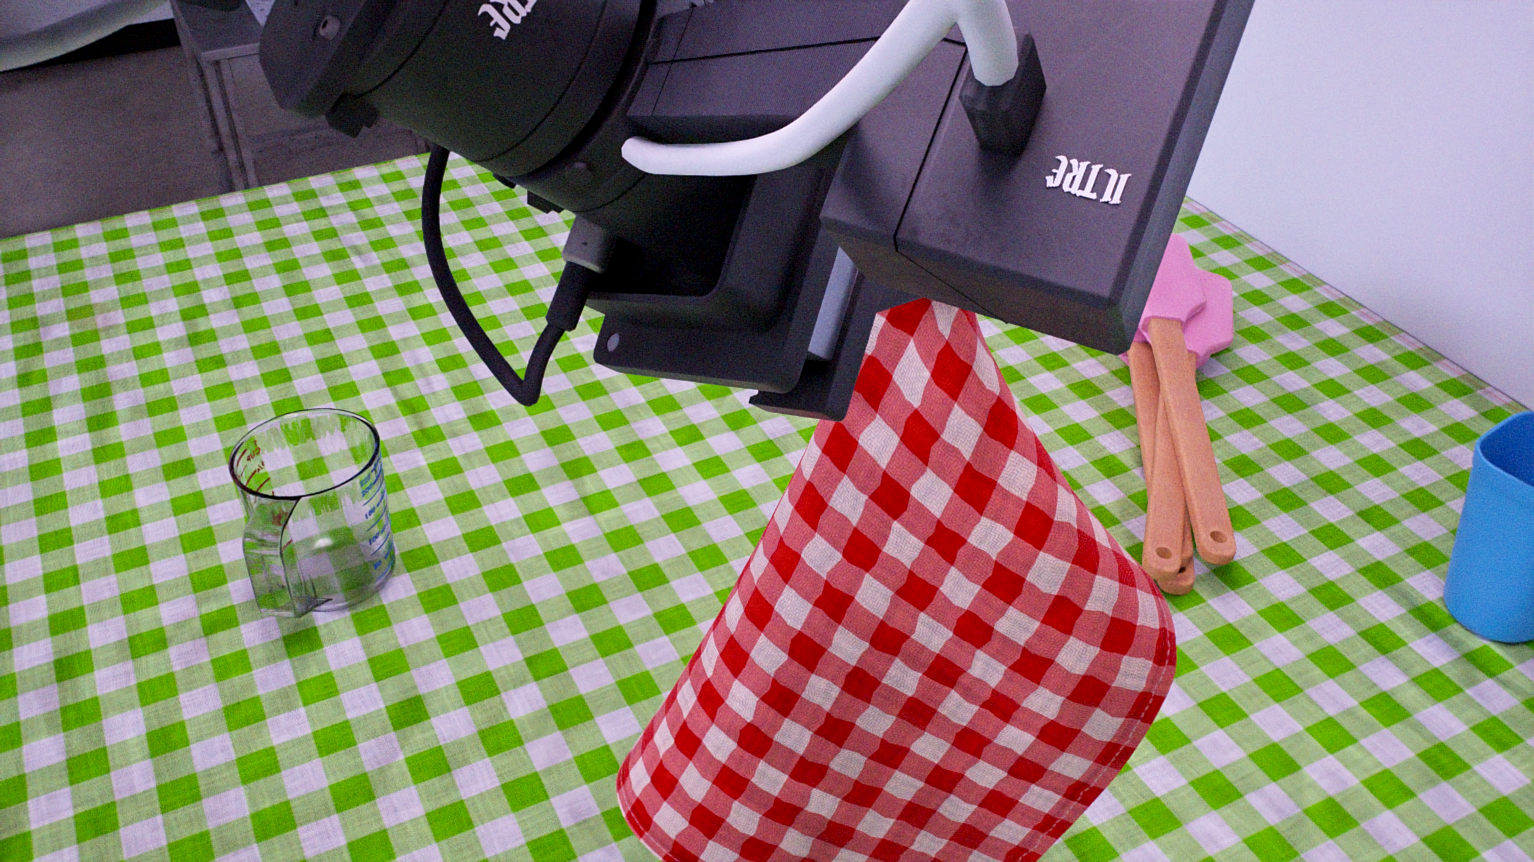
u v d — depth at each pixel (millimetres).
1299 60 926
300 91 258
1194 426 757
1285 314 927
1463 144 831
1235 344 898
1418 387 859
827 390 310
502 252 994
